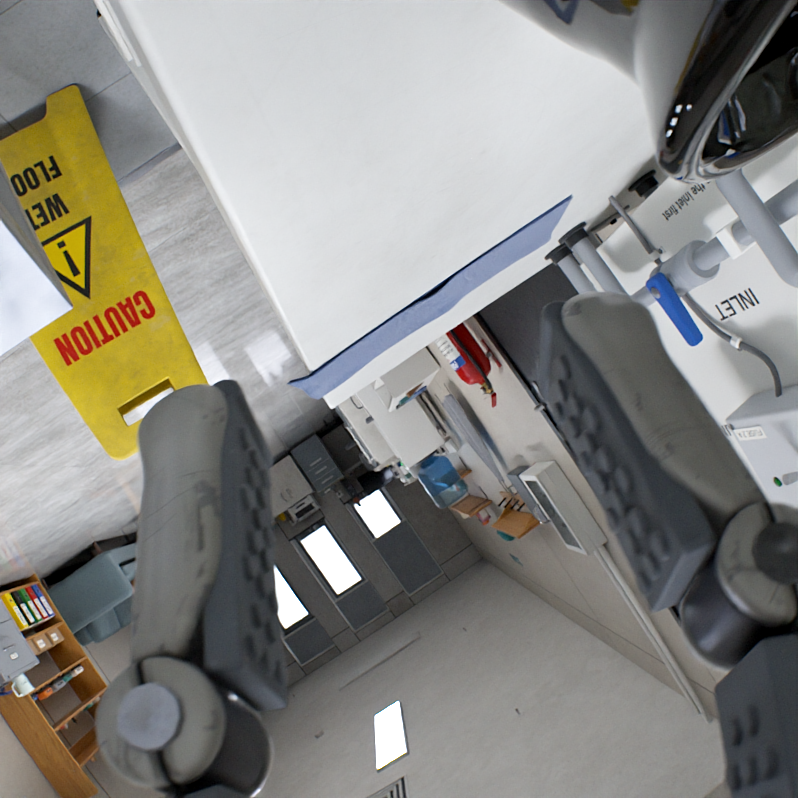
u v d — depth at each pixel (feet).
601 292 0.246
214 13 0.364
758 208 1.216
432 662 20.581
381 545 30.402
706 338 2.062
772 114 0.340
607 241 2.287
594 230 2.584
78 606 17.196
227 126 0.497
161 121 4.005
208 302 7.586
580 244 2.259
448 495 26.574
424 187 0.934
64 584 17.251
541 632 17.198
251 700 0.189
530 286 6.051
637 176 2.043
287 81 0.488
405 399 12.986
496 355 8.462
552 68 0.776
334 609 29.745
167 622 0.176
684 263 1.684
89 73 3.151
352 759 16.463
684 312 1.764
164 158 4.413
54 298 1.333
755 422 1.783
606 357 0.220
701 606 0.181
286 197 0.691
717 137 0.301
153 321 3.319
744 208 1.232
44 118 3.069
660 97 0.181
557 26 0.245
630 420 0.203
